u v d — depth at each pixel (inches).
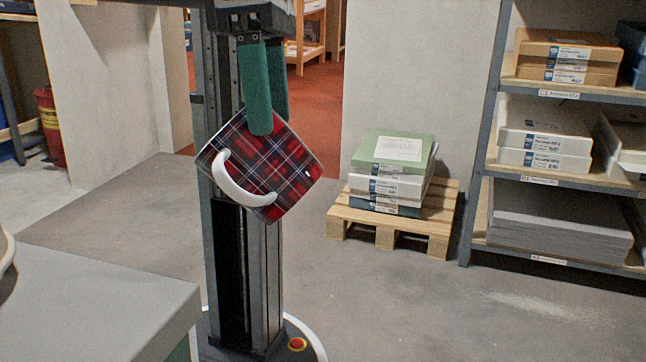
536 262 85.43
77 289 18.70
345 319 70.83
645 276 74.87
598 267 76.57
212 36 38.51
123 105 111.13
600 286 79.67
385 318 71.26
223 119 40.93
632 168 68.98
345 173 112.95
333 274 80.62
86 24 97.40
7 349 15.85
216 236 47.87
